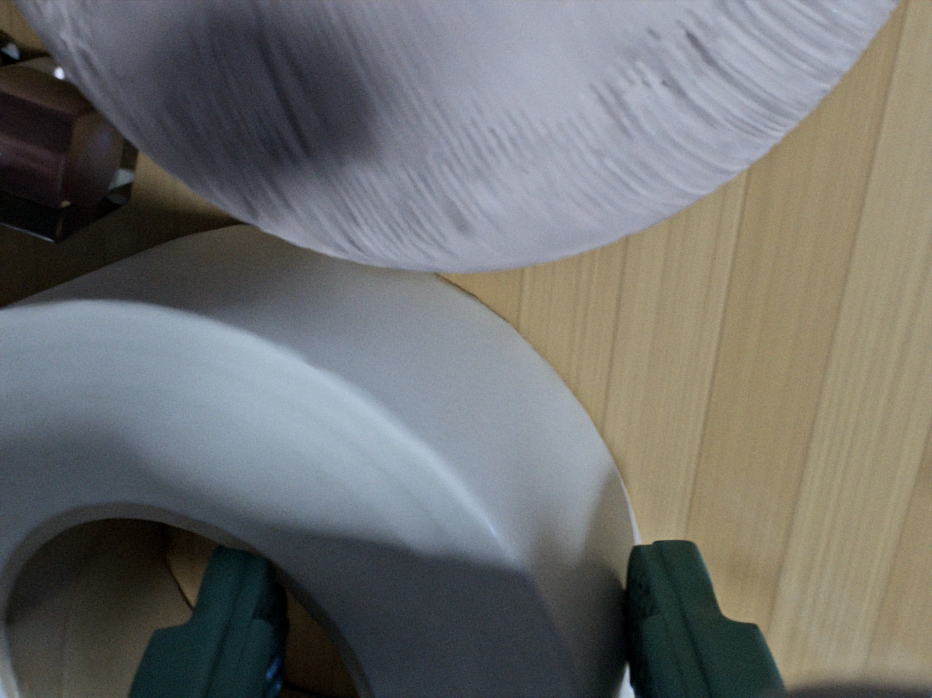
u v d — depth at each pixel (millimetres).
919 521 179
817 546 187
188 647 140
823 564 188
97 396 161
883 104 158
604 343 187
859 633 191
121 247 215
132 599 227
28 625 196
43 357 162
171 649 140
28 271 226
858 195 164
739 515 190
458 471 146
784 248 170
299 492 155
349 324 161
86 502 171
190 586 244
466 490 145
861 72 157
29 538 178
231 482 159
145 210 210
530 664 151
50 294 165
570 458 176
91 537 208
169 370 155
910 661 189
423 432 147
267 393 150
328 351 151
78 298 157
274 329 151
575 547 163
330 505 154
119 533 220
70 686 206
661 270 179
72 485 170
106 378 159
